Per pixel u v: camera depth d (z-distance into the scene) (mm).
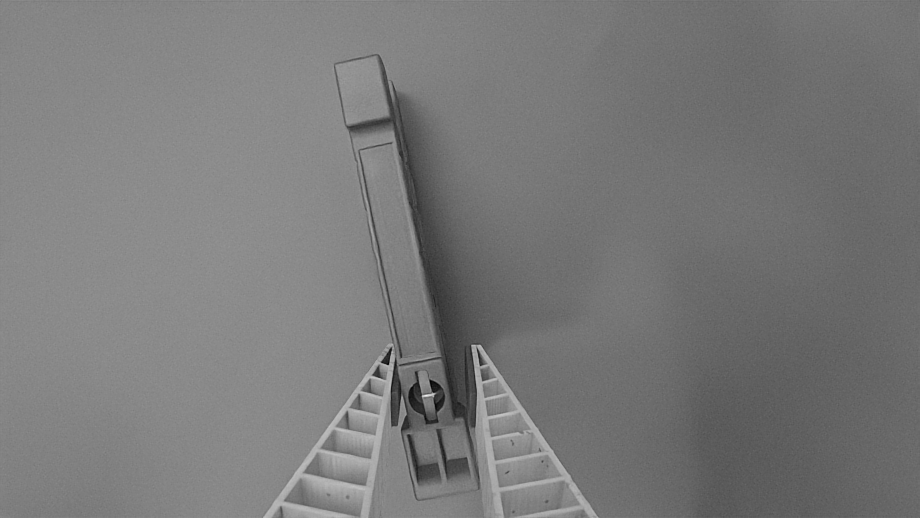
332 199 204
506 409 159
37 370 211
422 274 165
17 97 205
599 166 201
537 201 202
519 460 128
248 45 202
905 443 203
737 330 203
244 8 201
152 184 206
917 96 196
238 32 202
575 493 116
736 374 204
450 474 166
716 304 203
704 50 198
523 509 120
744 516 206
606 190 201
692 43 198
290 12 201
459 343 206
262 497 211
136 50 203
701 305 203
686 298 203
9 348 211
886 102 197
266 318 207
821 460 204
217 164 205
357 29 201
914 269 200
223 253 206
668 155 200
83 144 206
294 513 110
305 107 203
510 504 118
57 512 214
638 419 205
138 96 204
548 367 205
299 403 208
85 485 213
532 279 204
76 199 207
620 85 199
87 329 209
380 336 206
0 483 214
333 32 201
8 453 213
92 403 211
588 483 207
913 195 198
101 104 205
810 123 198
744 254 201
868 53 196
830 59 197
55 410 212
